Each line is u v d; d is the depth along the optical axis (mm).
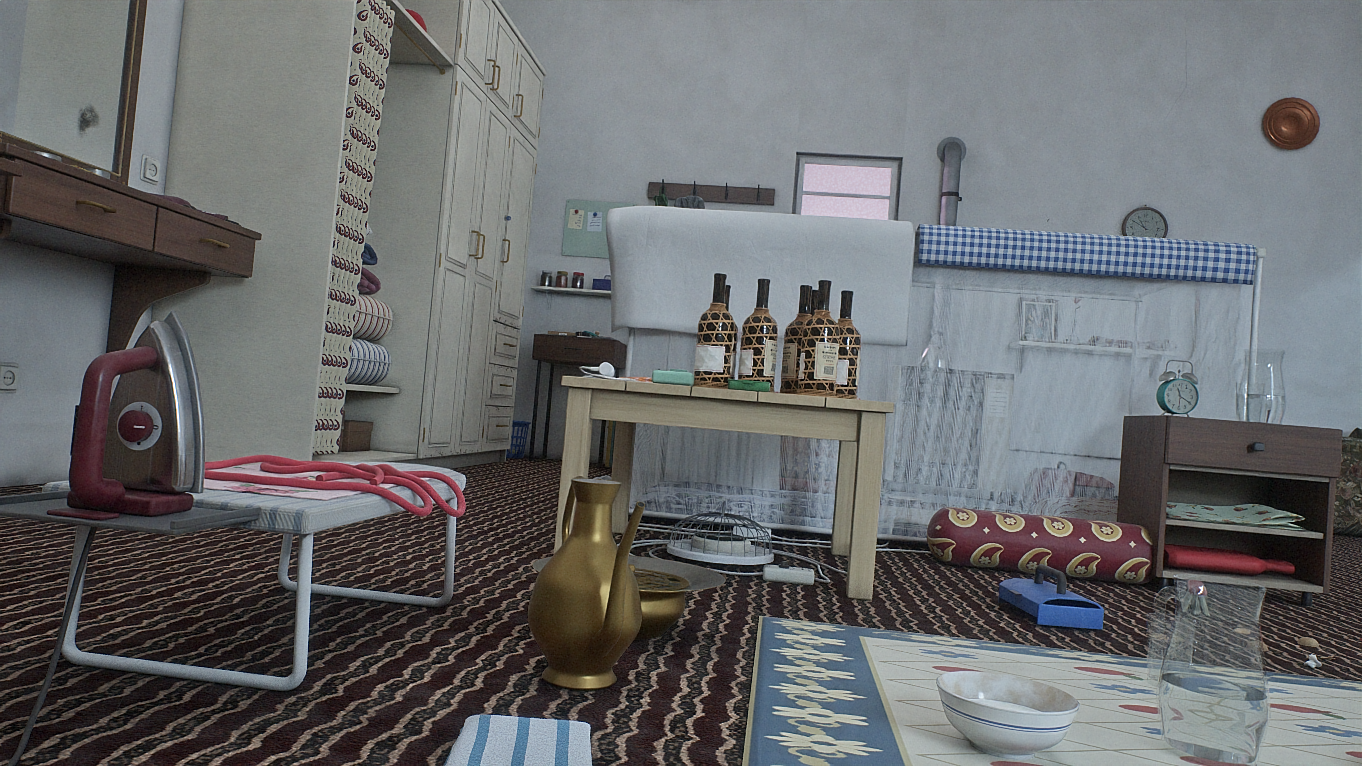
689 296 2944
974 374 5178
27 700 995
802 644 1532
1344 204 5343
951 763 1037
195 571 1702
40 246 2603
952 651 1572
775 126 5739
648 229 2955
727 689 1249
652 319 2913
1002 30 5607
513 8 5967
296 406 3039
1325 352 5319
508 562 2064
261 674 1148
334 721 1010
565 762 876
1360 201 5334
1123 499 2700
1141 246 2799
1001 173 5571
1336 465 2374
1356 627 2149
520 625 1504
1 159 1893
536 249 5879
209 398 3075
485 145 4400
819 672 1369
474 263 4379
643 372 3006
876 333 2883
